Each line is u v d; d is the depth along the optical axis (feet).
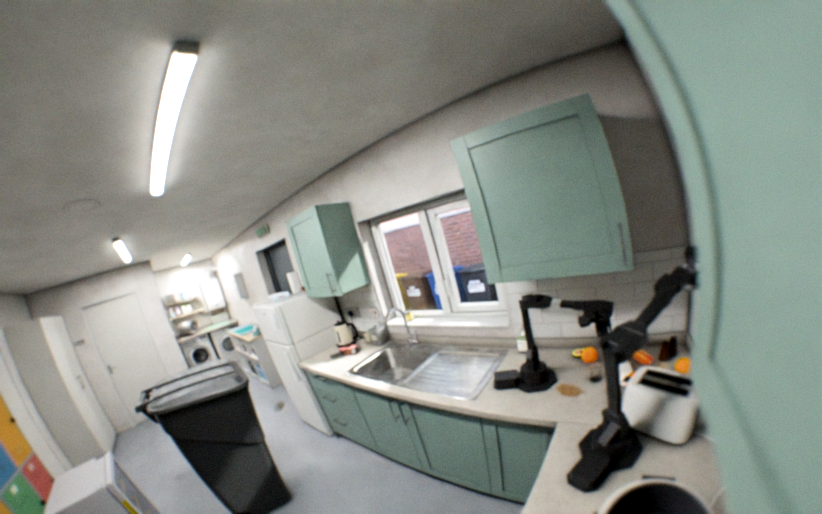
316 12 1.662
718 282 0.571
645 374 2.039
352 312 7.781
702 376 0.646
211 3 1.133
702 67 0.320
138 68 1.385
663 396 1.631
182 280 15.845
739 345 0.421
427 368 5.036
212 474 3.667
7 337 3.470
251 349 12.094
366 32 2.124
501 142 3.165
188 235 8.787
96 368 7.481
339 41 2.182
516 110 3.702
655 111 2.357
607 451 1.727
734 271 0.465
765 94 0.168
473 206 3.671
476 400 3.590
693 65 0.353
